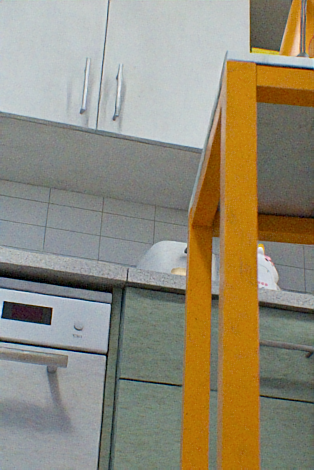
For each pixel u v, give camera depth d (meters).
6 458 1.370
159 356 1.507
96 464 1.404
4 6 2.128
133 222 2.303
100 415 1.443
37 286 1.523
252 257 0.911
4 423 1.395
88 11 2.192
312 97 1.040
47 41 2.112
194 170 2.172
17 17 2.122
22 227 2.209
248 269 0.904
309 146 1.199
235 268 0.903
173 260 1.827
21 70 2.052
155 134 2.068
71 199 2.285
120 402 1.450
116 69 2.129
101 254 2.233
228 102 1.007
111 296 1.552
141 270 1.559
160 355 1.508
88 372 1.472
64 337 1.485
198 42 2.241
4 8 2.125
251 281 0.897
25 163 2.181
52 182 2.261
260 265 1.700
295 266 2.374
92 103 2.062
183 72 2.181
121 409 1.445
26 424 1.403
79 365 1.473
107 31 2.178
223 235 0.929
